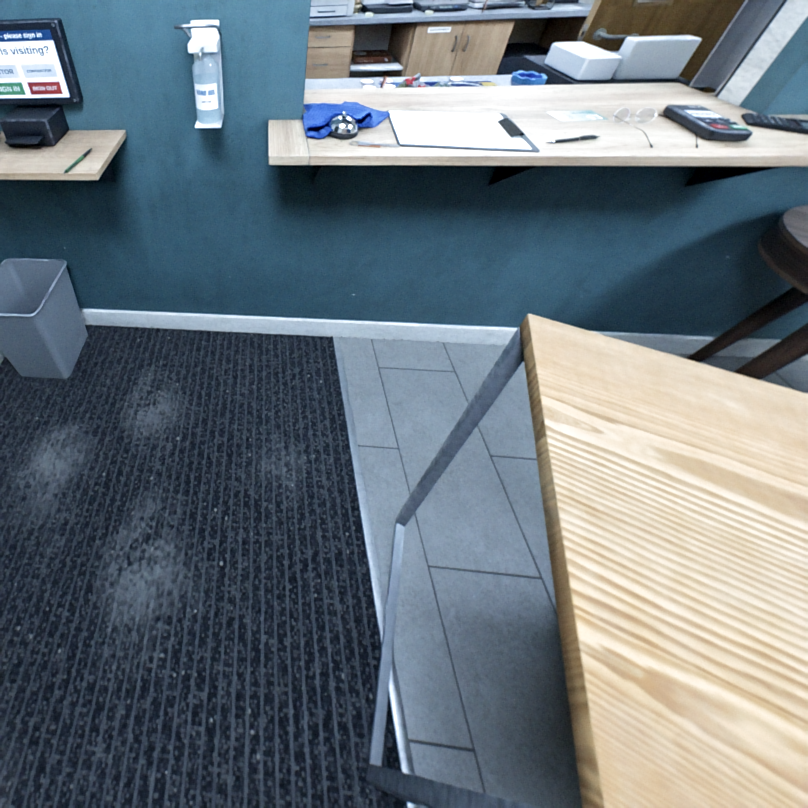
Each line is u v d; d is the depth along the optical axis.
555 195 1.201
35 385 1.589
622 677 0.317
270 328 1.704
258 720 0.891
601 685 0.314
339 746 0.857
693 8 1.704
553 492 0.422
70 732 0.891
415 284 1.483
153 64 1.079
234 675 0.949
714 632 0.334
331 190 1.268
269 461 1.317
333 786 0.818
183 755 0.858
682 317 1.453
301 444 1.359
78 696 0.933
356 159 0.949
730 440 0.450
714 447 0.445
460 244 1.349
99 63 1.092
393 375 1.540
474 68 2.945
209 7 0.980
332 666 0.950
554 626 0.983
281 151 0.978
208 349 1.678
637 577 0.363
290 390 1.514
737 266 1.293
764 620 0.338
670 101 1.097
